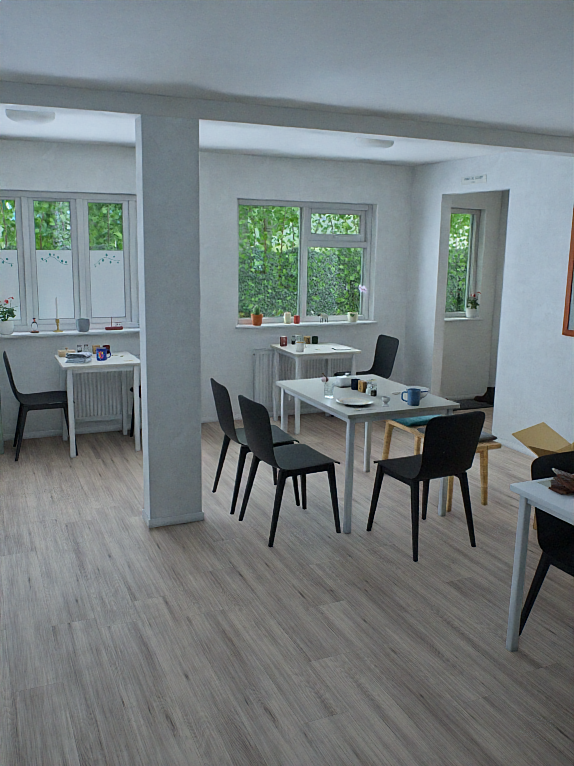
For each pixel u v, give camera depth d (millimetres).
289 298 10224
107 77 3408
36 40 2773
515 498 4855
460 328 7753
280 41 2752
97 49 2901
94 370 5532
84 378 6115
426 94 3682
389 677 2822
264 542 4082
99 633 3102
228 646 3022
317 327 7041
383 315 7323
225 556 3891
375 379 5083
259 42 2771
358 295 10867
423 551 3995
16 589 3475
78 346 5925
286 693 2711
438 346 7045
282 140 5470
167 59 3053
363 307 7349
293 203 6789
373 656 2966
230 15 2440
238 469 4475
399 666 2897
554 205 5425
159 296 4023
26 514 4426
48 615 3241
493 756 2384
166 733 2474
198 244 4057
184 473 4291
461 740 2461
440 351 7066
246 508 4598
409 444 6127
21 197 5811
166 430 4192
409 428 4928
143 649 2987
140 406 6359
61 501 4658
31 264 5970
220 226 6445
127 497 4754
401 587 3570
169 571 3701
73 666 2855
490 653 2997
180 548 3981
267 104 4036
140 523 4322
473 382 7969
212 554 3913
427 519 4462
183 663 2893
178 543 4047
